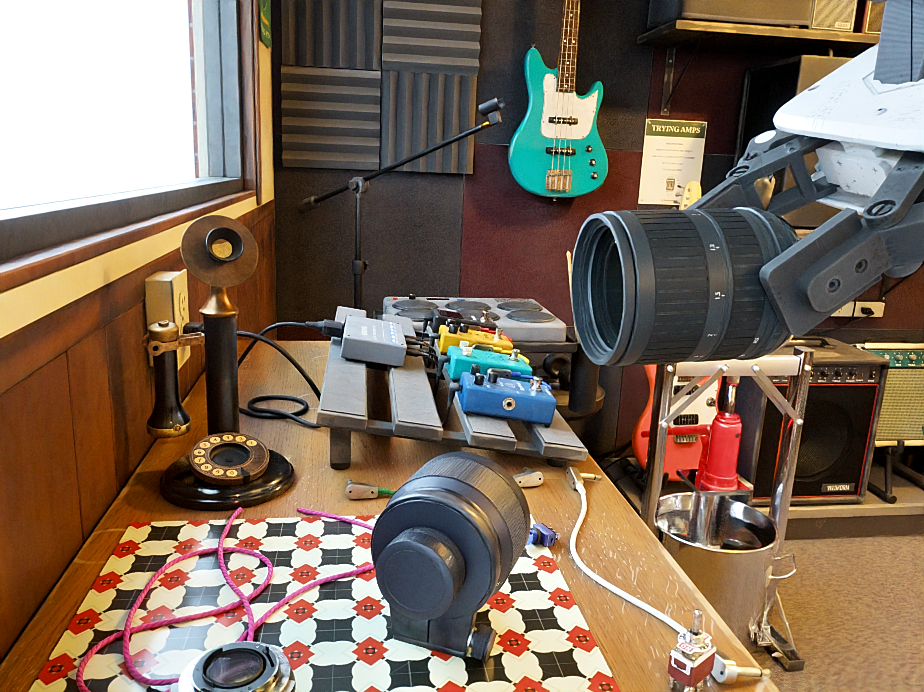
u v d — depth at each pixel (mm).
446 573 488
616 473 2590
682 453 2377
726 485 1738
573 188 2354
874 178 294
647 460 1744
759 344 288
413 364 1086
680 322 272
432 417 867
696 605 616
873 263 262
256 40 1812
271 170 2254
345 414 823
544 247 2502
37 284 576
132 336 828
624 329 270
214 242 760
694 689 505
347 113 2273
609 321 315
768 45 2300
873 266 262
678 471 1824
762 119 2333
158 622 554
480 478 548
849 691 1698
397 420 838
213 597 595
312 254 2395
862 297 2722
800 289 263
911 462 2929
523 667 528
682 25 2097
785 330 277
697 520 1781
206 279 755
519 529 551
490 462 576
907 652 1848
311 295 2427
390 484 821
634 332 271
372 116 2291
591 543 710
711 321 274
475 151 2392
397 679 510
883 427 2460
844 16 2219
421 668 522
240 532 699
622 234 272
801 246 262
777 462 1808
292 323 1108
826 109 303
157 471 829
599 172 2354
